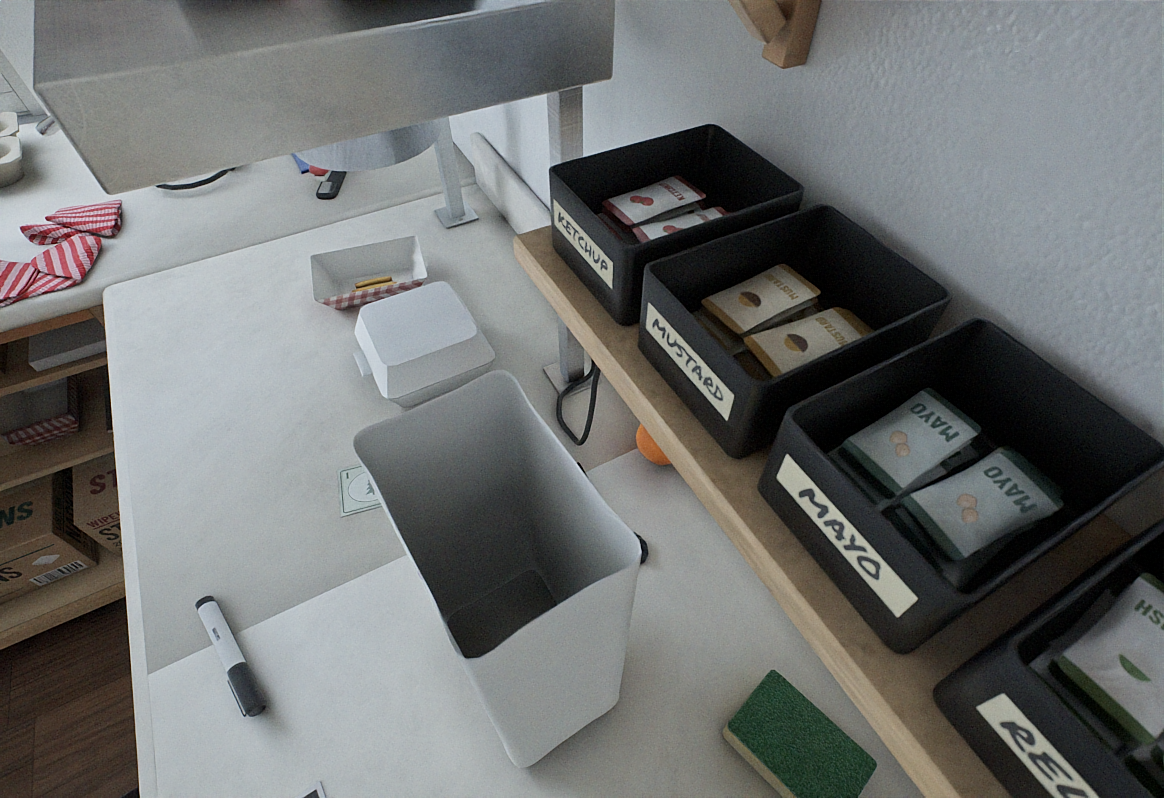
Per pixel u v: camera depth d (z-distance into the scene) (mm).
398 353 748
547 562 588
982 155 334
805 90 423
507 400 443
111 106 365
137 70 361
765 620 628
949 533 291
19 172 1120
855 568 291
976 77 322
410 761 542
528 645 330
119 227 1033
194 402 797
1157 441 292
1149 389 306
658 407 389
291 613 624
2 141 1118
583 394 817
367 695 576
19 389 1223
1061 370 341
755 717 537
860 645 297
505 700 367
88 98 357
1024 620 275
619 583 341
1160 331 293
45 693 1436
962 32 319
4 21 1147
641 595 643
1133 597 273
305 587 641
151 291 934
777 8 373
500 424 463
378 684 582
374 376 773
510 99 486
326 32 401
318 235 1031
